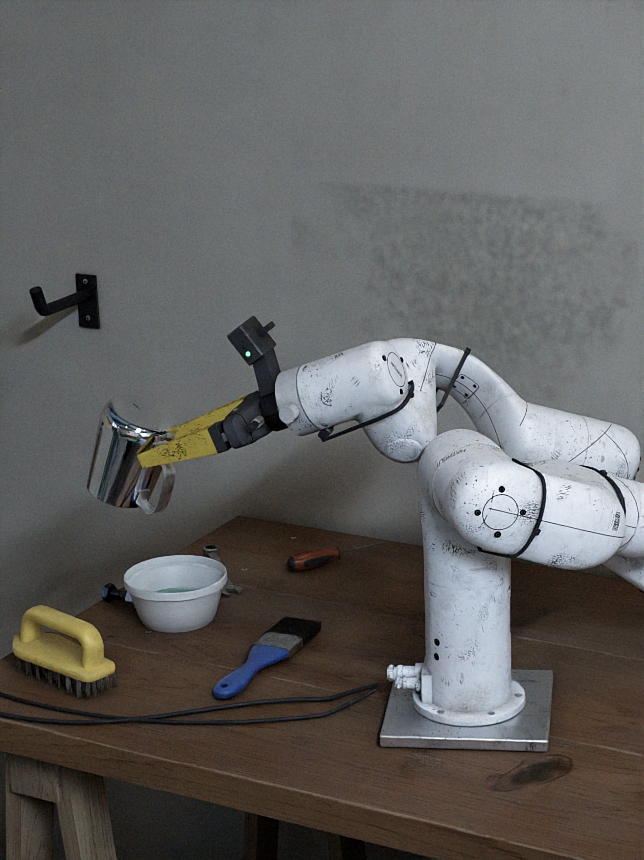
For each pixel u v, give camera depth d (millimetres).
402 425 2202
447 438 2167
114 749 2222
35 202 2950
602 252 2528
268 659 2396
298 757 2180
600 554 2118
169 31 2751
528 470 2085
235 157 2757
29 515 3131
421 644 2452
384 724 2216
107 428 2296
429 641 2220
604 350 2566
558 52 2481
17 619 3207
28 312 3016
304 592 2622
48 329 3006
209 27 2718
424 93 2587
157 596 2480
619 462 2309
